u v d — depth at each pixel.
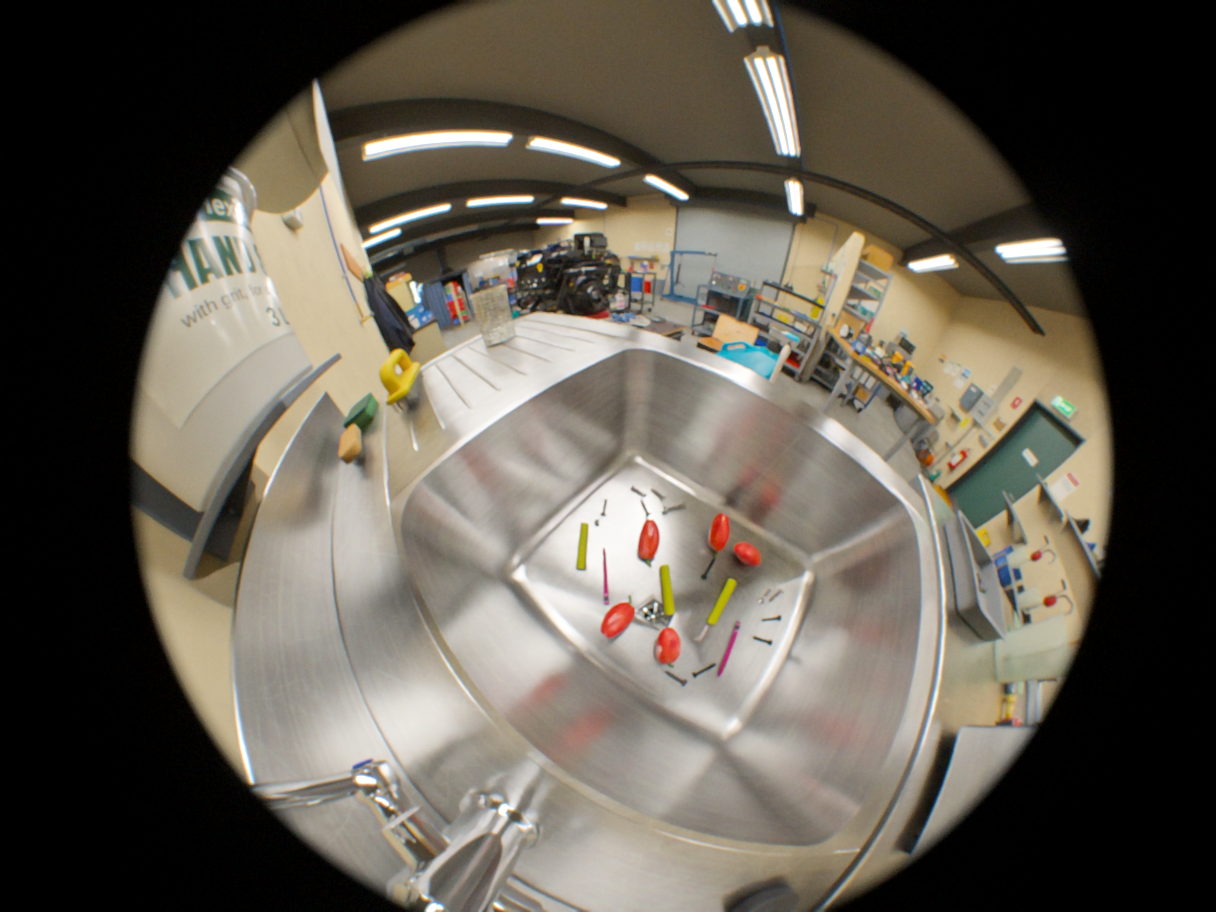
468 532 0.234
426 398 0.254
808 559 0.312
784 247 2.402
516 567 0.332
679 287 4.902
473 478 0.212
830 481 0.219
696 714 0.179
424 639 0.076
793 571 0.316
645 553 0.337
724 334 1.974
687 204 2.684
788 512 0.306
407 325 1.172
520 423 0.232
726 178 1.491
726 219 2.669
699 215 2.924
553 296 1.571
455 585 0.150
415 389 0.260
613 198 3.178
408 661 0.062
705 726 0.161
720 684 0.210
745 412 0.270
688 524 0.394
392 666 0.054
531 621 0.238
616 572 0.341
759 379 0.267
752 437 0.285
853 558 0.210
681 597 0.313
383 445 0.186
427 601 0.095
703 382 0.288
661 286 5.040
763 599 0.283
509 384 0.254
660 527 0.392
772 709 0.138
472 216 2.532
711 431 0.333
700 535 0.379
